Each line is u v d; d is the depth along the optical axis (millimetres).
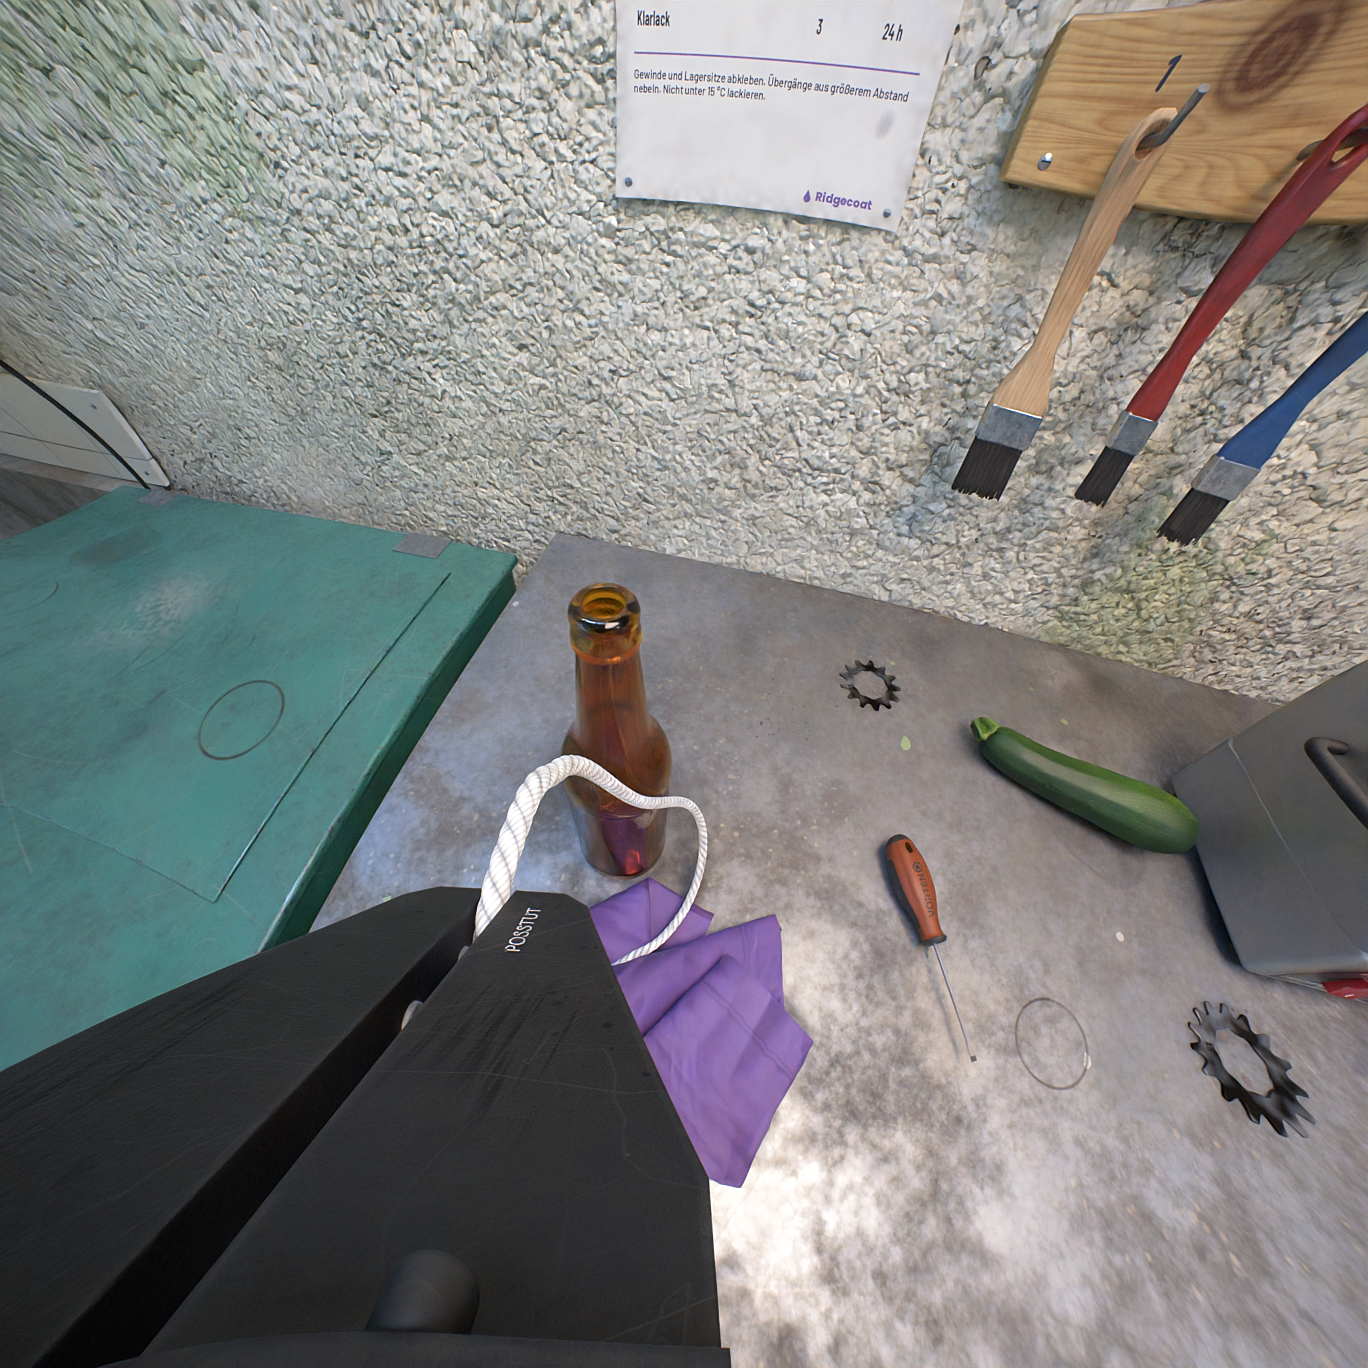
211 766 331
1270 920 279
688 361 402
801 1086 257
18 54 334
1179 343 259
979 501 428
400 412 498
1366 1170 239
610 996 58
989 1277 201
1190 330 252
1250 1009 283
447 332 423
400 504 601
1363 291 257
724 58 247
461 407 480
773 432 434
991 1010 285
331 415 518
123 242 404
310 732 360
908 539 476
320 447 557
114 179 372
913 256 307
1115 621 476
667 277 356
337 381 482
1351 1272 216
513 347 424
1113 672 491
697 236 330
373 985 55
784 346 377
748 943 297
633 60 255
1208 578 411
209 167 345
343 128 309
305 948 61
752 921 308
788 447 439
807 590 533
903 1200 221
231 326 447
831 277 331
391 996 55
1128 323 296
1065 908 329
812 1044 268
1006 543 451
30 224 418
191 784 319
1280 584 393
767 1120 244
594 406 453
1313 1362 200
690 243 334
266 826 311
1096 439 362
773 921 306
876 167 272
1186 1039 271
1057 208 263
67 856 277
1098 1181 226
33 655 380
